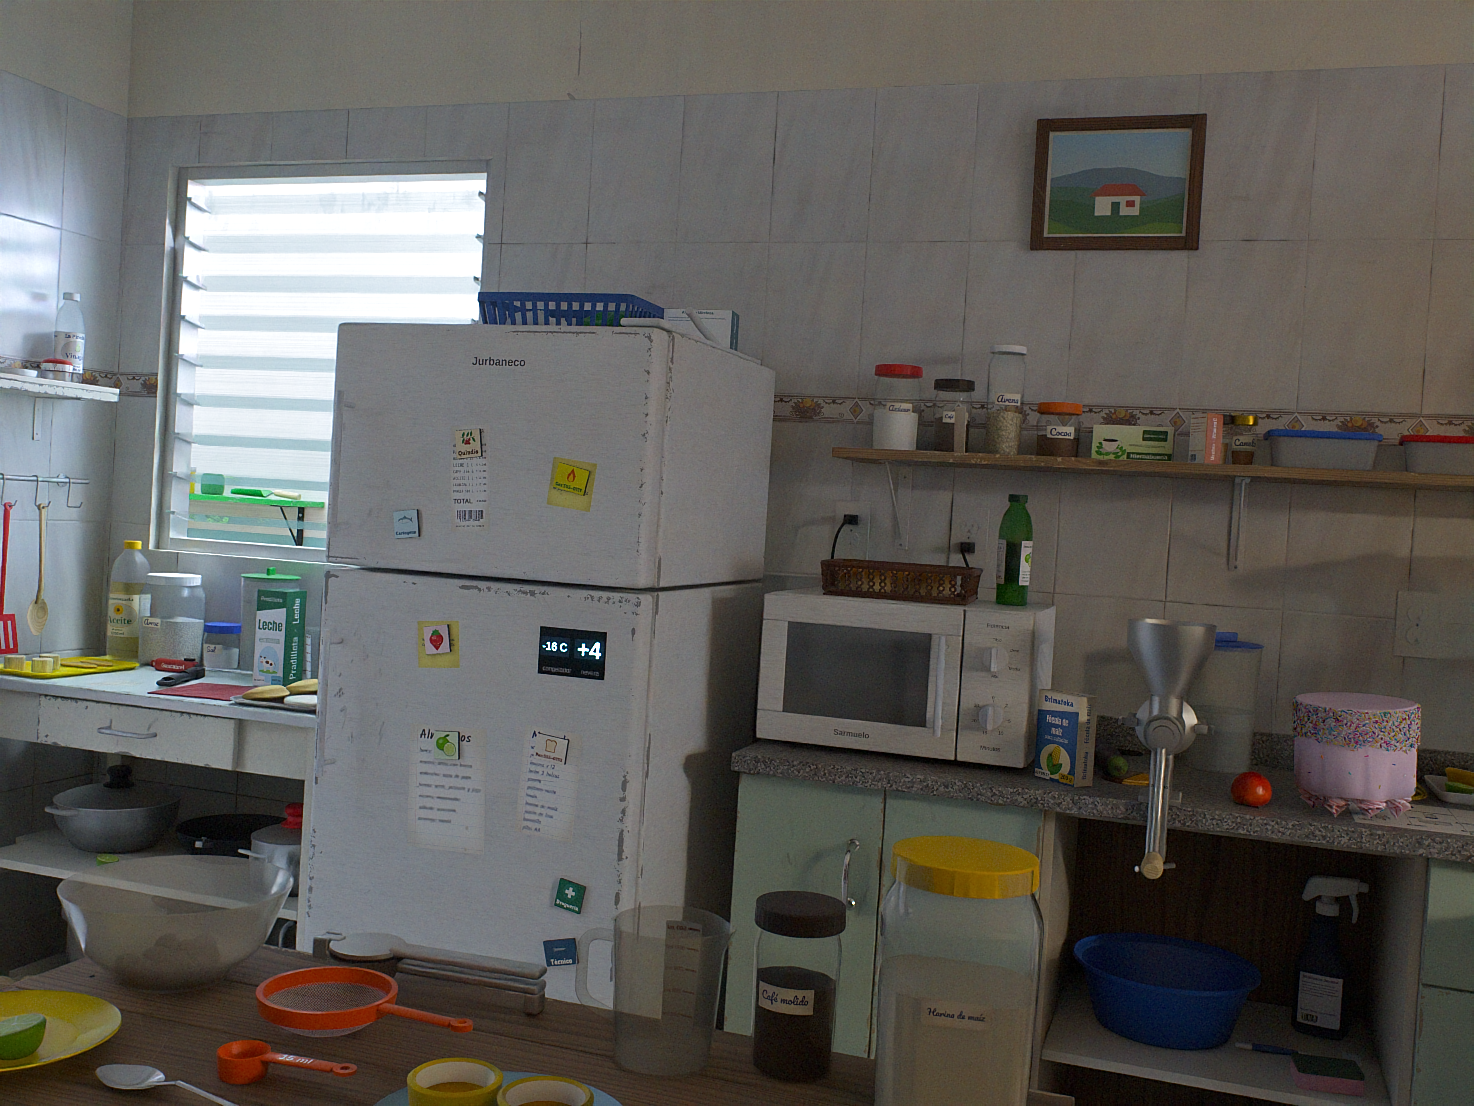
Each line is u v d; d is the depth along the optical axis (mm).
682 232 2845
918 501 2688
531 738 2201
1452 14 2390
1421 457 2406
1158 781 2008
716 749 2511
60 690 2752
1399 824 2019
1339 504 2448
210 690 2790
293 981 1202
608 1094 1076
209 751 2654
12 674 2844
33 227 3063
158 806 2931
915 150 2690
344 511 2313
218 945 1364
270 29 3168
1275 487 2481
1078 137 2576
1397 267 2418
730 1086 1105
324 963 1332
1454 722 2389
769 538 2785
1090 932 2579
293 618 2914
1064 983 2525
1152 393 2549
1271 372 2484
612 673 2157
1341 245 2447
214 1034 1145
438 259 4512
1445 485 2197
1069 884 2490
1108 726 2555
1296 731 2075
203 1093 1006
